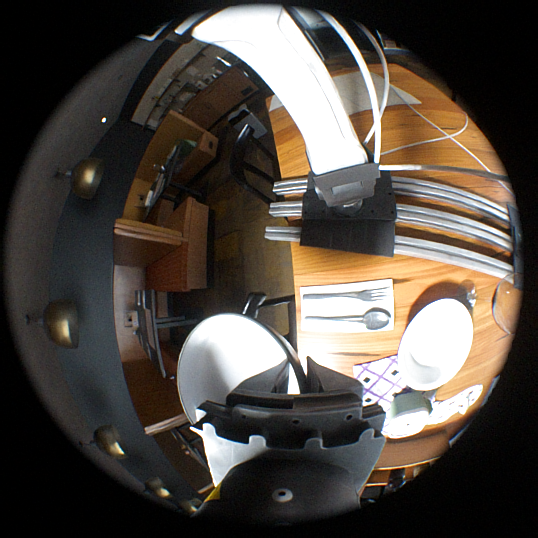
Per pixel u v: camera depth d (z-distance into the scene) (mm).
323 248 289
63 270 1042
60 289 949
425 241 167
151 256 1670
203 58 840
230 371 155
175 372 1470
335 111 68
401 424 89
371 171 107
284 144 409
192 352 173
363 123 247
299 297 344
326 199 167
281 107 430
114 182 1885
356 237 248
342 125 79
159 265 1886
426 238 182
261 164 1470
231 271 1560
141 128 2120
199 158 1878
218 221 1797
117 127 1518
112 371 1432
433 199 161
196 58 790
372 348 230
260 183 1445
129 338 1902
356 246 247
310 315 319
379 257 246
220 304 1625
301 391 85
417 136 153
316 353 301
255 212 1442
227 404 50
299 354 325
